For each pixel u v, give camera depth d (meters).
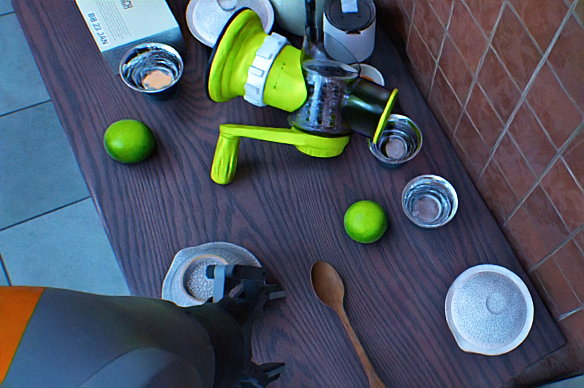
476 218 0.870
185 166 0.809
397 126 0.852
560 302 0.801
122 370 0.289
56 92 0.809
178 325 0.393
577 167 0.627
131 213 0.772
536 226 0.770
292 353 0.750
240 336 0.475
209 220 0.789
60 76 0.818
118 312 0.332
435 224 0.798
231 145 0.775
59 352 0.282
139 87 0.785
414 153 0.828
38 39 0.831
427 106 0.921
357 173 0.857
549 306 0.838
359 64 0.869
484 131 0.790
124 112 0.818
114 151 0.753
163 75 0.824
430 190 0.835
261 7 0.859
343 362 0.759
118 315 0.328
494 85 0.713
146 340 0.325
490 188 0.850
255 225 0.799
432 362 0.782
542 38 0.587
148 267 0.752
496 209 0.862
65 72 0.822
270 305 0.766
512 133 0.723
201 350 0.404
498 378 0.792
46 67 0.819
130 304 0.374
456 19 0.729
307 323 0.767
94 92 0.820
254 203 0.810
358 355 0.766
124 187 0.782
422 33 0.836
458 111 0.837
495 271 0.794
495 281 0.774
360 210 0.780
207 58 0.874
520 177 0.753
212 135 0.832
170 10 0.889
